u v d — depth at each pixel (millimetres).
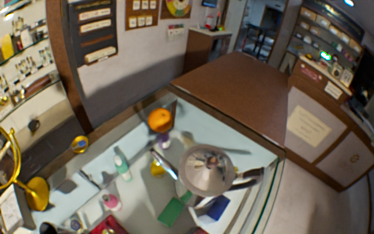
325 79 786
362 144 641
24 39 337
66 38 721
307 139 1145
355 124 663
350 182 812
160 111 391
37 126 684
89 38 884
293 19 2099
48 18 395
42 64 575
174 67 2156
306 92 967
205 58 2016
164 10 1347
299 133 1188
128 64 1414
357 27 988
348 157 811
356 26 999
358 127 640
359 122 678
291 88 1050
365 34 879
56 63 589
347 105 878
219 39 2151
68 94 763
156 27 1433
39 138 634
